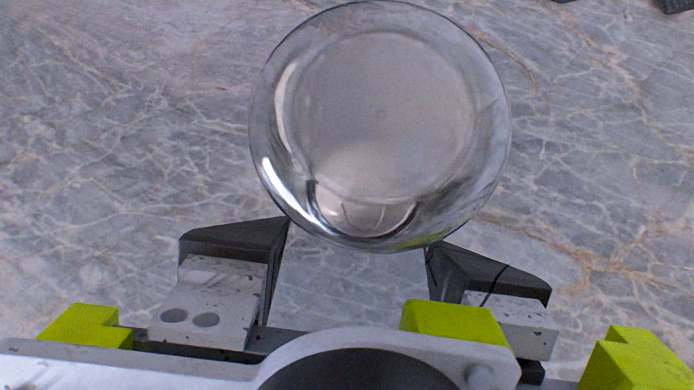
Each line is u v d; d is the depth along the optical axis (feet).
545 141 0.715
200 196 0.688
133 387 0.300
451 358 0.289
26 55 0.735
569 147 0.713
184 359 0.309
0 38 0.741
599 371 0.354
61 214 0.679
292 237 0.676
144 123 0.712
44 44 0.740
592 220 0.688
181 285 0.370
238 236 0.426
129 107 0.718
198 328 0.322
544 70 0.742
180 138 0.708
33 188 0.687
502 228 0.684
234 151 0.704
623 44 0.754
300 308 0.654
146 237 0.673
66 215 0.679
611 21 0.764
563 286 0.666
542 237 0.682
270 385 0.284
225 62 0.737
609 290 0.666
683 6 0.743
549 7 0.768
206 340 0.322
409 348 0.287
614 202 0.695
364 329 0.297
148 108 0.718
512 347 0.373
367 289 0.661
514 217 0.688
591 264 0.674
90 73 0.730
